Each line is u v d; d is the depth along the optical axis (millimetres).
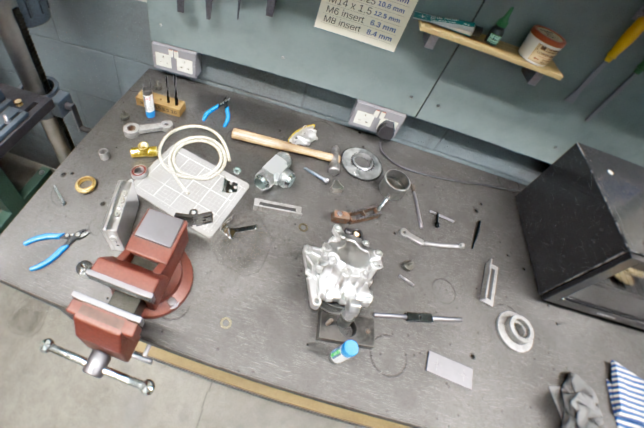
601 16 610
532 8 643
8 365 1192
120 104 945
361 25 778
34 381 1178
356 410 564
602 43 645
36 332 1287
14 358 1211
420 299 711
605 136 794
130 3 929
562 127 815
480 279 765
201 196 788
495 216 902
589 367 659
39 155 1745
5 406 1107
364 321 639
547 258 750
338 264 589
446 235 833
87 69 1170
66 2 976
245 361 583
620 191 663
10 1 723
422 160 998
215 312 630
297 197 835
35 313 1332
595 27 628
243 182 834
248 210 789
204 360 574
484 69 770
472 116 873
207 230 735
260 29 857
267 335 618
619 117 747
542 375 636
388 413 560
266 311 647
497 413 580
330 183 881
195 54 958
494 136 897
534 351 668
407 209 867
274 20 829
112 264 512
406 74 840
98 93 1250
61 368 1225
